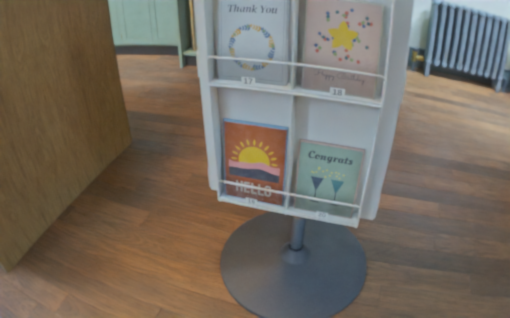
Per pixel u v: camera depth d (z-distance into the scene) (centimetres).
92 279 93.2
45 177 106.9
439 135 158.1
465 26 194.2
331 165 59.8
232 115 61.9
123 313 84.3
